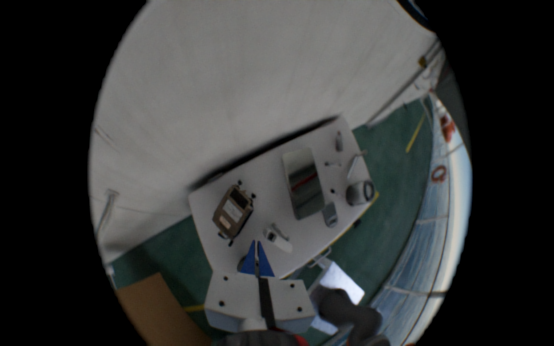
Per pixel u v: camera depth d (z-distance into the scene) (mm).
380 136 1688
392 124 1870
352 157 753
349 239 1277
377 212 1411
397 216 1483
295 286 156
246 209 477
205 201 568
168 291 754
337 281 683
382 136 1702
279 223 610
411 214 1585
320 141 730
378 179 1510
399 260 1309
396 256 1354
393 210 1482
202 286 928
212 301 100
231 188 482
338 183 701
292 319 105
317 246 616
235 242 558
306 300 133
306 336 957
